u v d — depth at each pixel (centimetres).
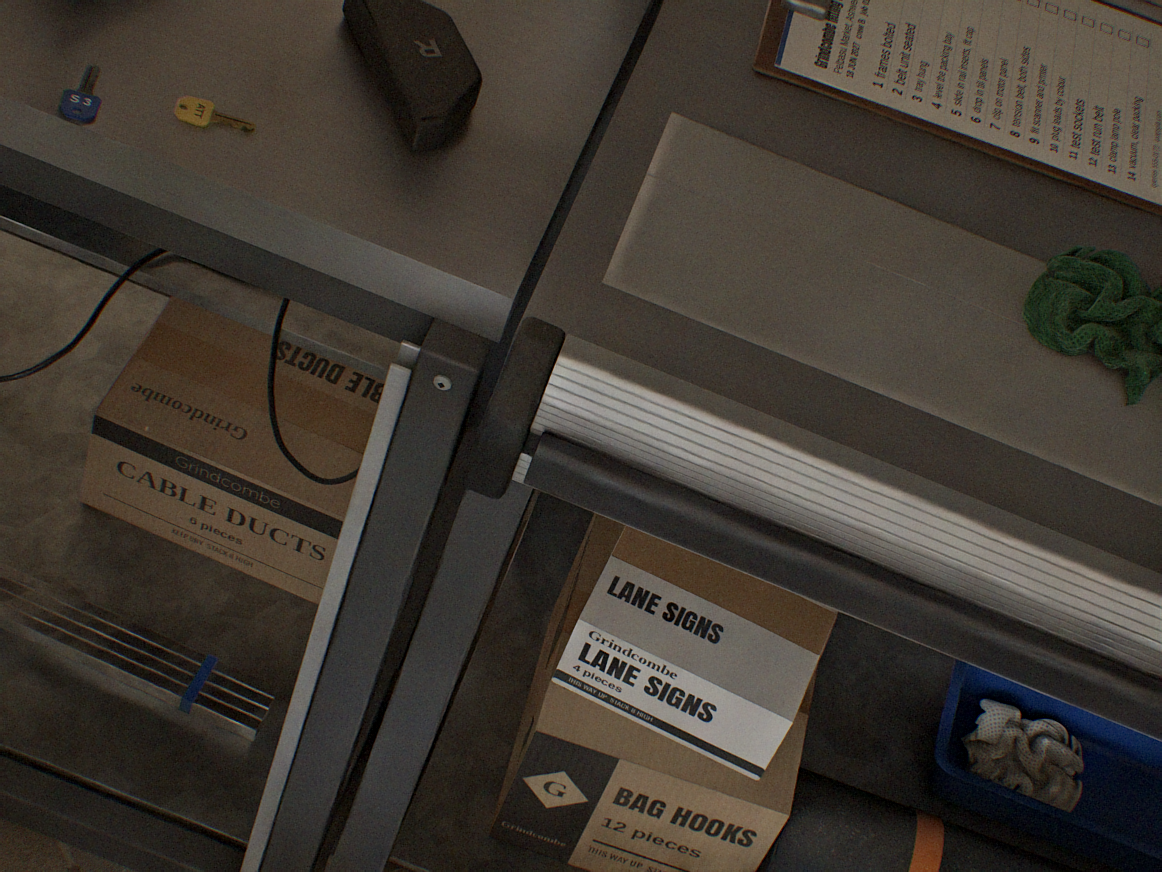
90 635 207.0
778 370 149.8
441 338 149.3
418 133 151.9
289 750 181.4
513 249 150.2
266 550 214.5
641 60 165.4
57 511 216.5
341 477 201.6
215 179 147.1
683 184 158.3
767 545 144.8
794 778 198.7
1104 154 172.1
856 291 156.3
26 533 214.0
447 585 163.5
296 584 216.7
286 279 152.1
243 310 194.3
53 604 208.0
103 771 200.9
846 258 158.1
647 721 197.2
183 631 211.9
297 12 159.0
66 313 231.5
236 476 208.9
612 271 151.3
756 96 166.3
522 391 142.7
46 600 208.1
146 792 200.8
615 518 146.5
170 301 218.7
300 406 214.7
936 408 151.5
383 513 160.0
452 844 205.6
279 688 208.8
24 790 198.7
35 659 206.0
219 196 147.9
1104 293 158.6
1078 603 144.0
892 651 232.7
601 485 144.7
